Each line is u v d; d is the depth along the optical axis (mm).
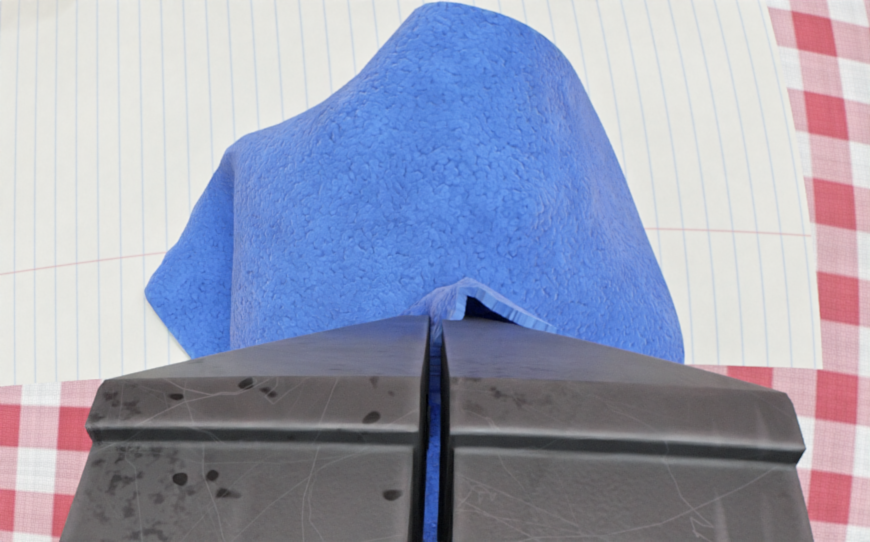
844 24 129
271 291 153
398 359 63
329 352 71
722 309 153
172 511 54
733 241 150
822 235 141
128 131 203
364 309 143
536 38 116
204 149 196
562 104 122
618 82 156
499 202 123
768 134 143
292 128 143
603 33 155
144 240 204
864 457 143
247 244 156
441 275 132
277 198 146
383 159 129
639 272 136
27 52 212
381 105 126
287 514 51
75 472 218
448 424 54
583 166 127
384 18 175
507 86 118
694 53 147
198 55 194
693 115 150
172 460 57
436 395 132
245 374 58
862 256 137
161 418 57
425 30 120
